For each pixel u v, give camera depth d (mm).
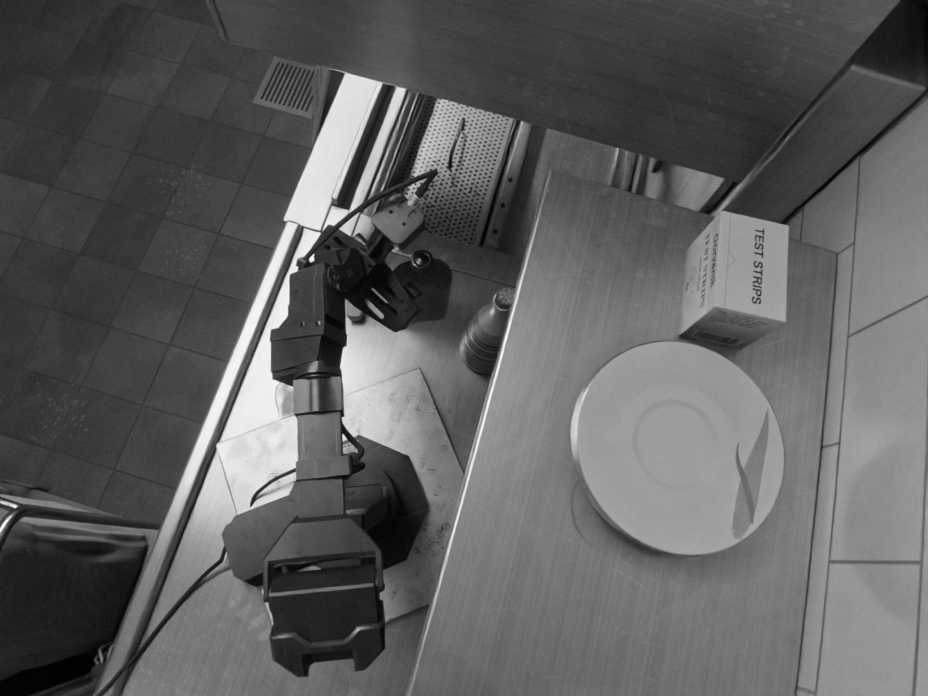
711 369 538
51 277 2000
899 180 553
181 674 905
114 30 2315
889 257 538
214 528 971
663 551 486
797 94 587
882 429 486
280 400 1040
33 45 2273
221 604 938
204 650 917
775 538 527
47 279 1997
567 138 1373
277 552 550
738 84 596
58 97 2210
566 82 656
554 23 591
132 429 1869
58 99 2207
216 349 1962
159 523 1637
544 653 488
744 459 519
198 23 2348
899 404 474
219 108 2236
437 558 962
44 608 1275
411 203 701
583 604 501
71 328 1952
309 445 590
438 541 970
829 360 587
